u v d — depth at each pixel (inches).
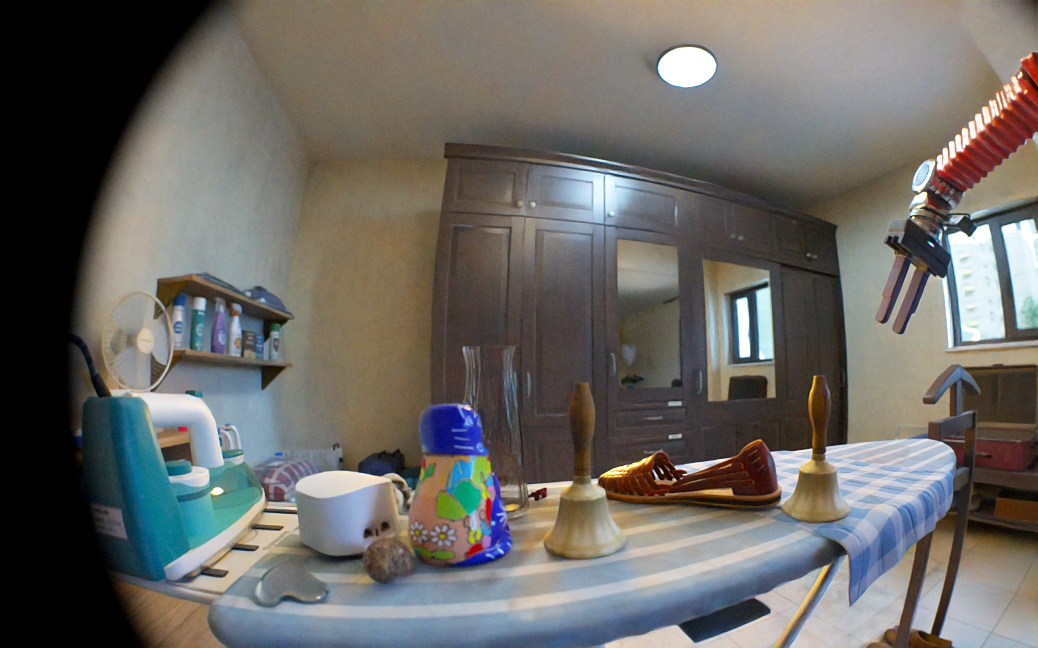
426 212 94.93
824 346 119.64
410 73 58.96
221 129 36.47
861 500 15.92
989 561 51.75
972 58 42.60
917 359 96.36
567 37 56.72
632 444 89.86
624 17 52.11
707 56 60.99
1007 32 31.34
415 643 6.92
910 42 45.69
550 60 62.99
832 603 54.33
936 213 18.31
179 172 29.12
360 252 87.54
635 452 89.96
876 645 36.96
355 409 86.53
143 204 22.90
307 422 80.66
